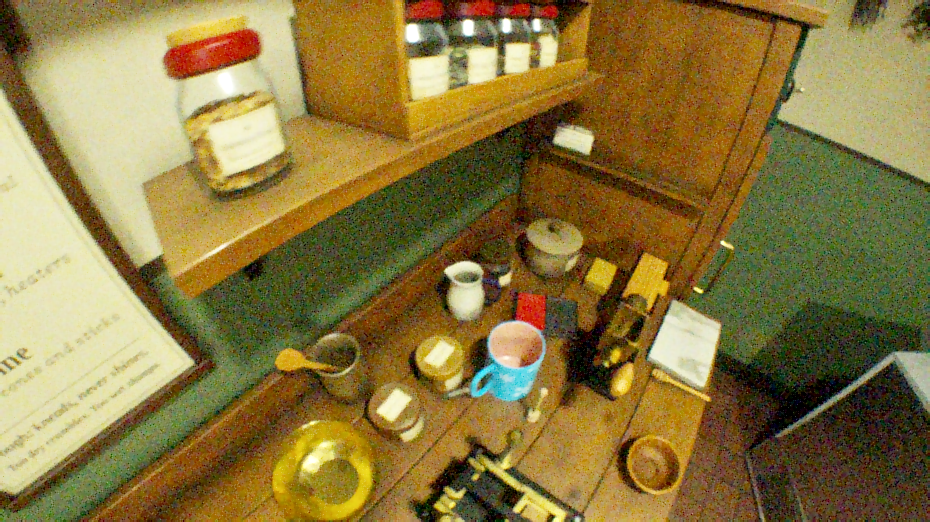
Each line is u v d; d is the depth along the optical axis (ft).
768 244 3.442
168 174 0.890
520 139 2.814
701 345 2.010
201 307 1.231
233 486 1.411
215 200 0.735
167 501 1.251
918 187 1.892
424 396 1.914
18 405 0.648
